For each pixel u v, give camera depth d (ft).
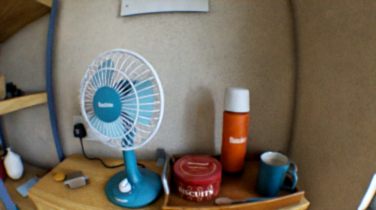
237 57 1.626
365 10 0.438
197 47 1.597
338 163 0.933
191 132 1.767
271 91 1.708
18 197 0.941
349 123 0.847
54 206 0.797
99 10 1.461
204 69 1.643
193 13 1.523
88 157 1.626
